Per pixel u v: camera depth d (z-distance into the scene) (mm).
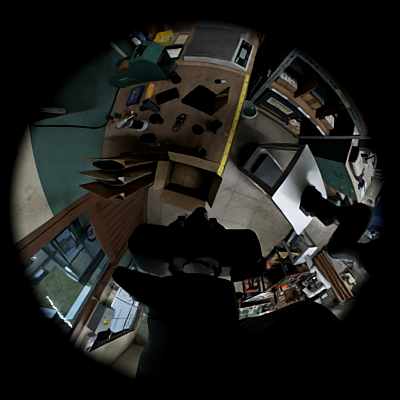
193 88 242
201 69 175
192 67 169
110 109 270
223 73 178
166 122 333
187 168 415
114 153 403
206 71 181
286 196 411
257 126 852
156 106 267
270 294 1384
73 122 117
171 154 306
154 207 1488
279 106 431
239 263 115
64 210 216
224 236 160
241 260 118
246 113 771
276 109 504
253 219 1397
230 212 1389
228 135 339
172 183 448
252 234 163
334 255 113
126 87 206
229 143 354
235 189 1245
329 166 412
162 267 118
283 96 274
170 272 124
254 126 861
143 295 57
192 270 126
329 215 186
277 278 1498
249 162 946
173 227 173
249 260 117
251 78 377
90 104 138
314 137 427
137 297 54
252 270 114
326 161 404
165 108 299
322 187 325
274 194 418
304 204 371
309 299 724
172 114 314
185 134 356
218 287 68
